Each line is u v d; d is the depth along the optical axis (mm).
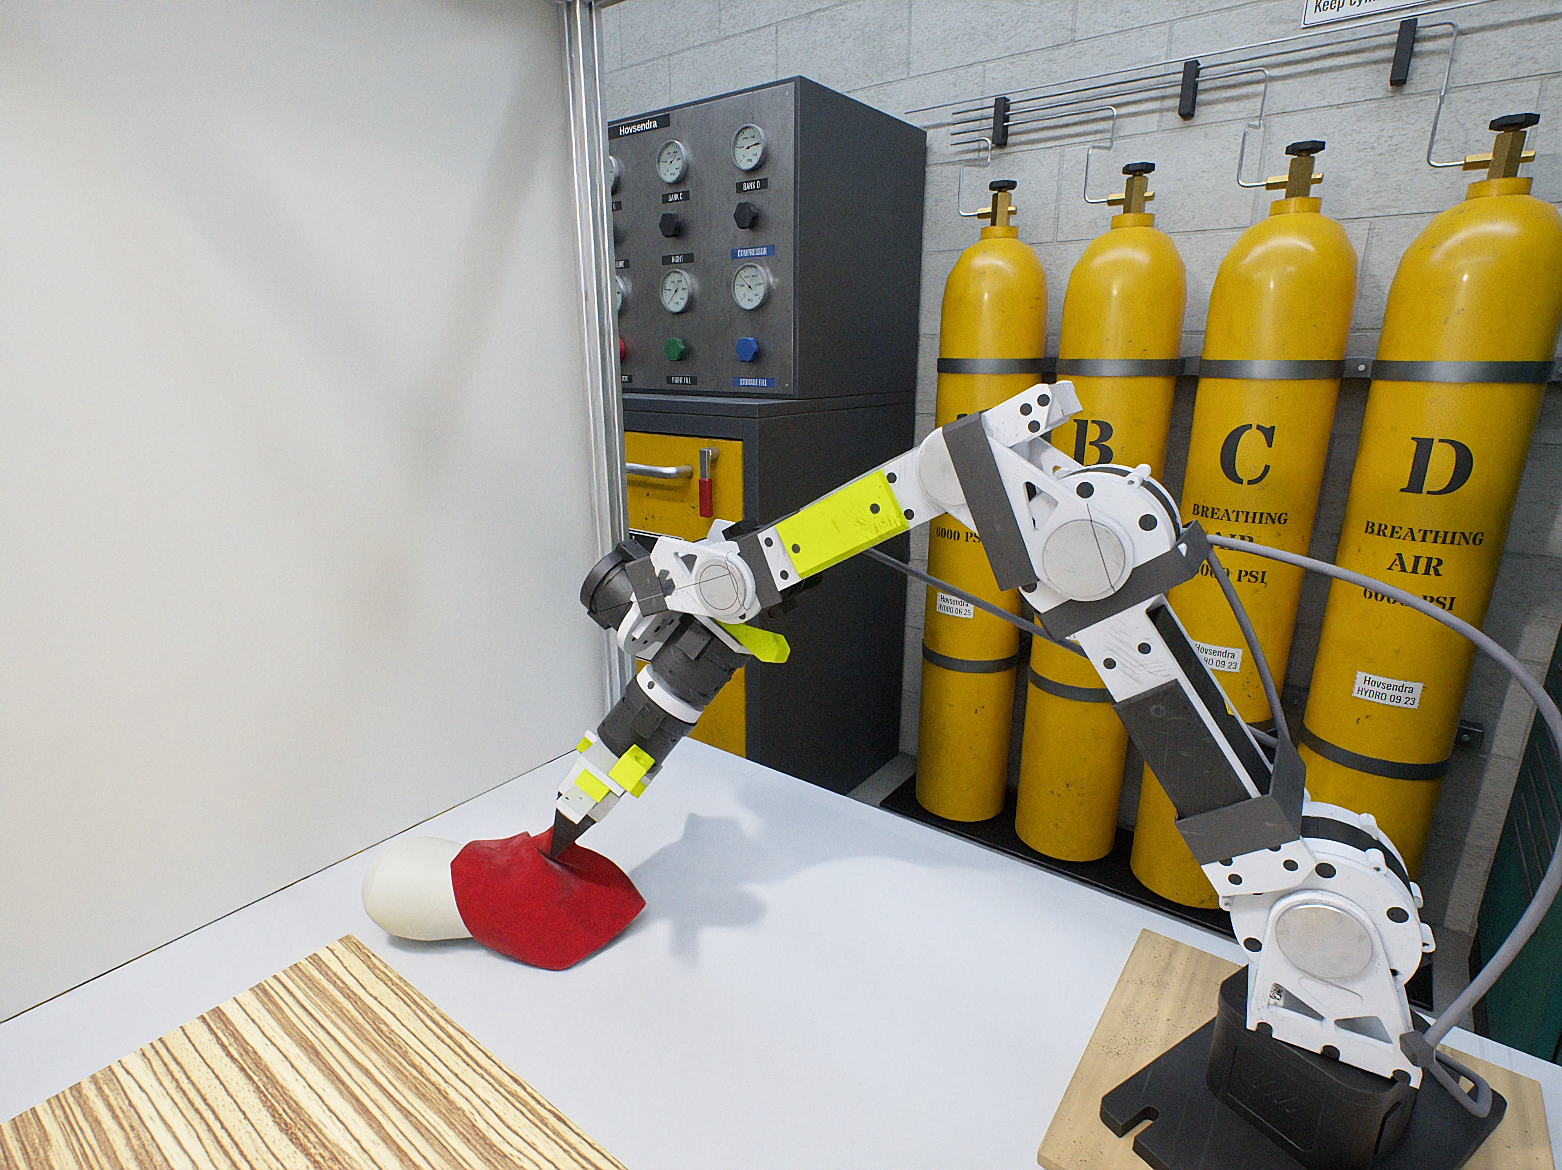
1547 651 1526
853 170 1772
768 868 727
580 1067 525
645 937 642
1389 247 1533
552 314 819
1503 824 1575
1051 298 1922
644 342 1982
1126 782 2077
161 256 560
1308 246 1394
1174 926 658
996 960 617
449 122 703
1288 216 1433
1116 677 441
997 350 1749
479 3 706
